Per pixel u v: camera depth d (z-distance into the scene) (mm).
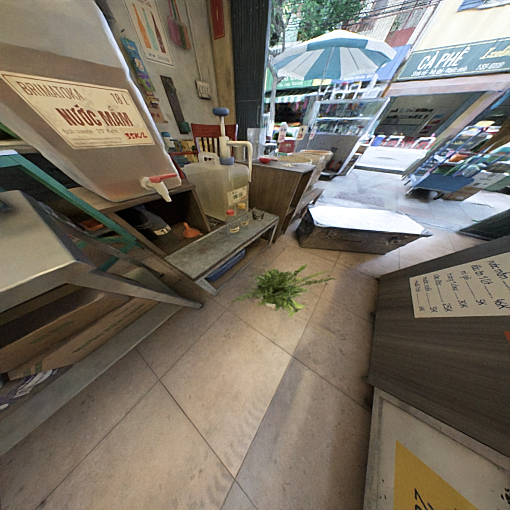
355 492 390
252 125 1682
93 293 378
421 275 643
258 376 567
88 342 422
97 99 227
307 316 751
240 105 1589
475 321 391
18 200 304
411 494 297
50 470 406
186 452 432
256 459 425
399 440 363
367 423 481
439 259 621
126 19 922
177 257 573
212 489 389
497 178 1714
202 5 1124
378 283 920
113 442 443
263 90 1393
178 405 504
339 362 606
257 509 370
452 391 341
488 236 1320
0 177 927
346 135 2099
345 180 2740
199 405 505
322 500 380
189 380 554
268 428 469
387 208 1801
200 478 401
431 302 525
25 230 222
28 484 389
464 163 1740
